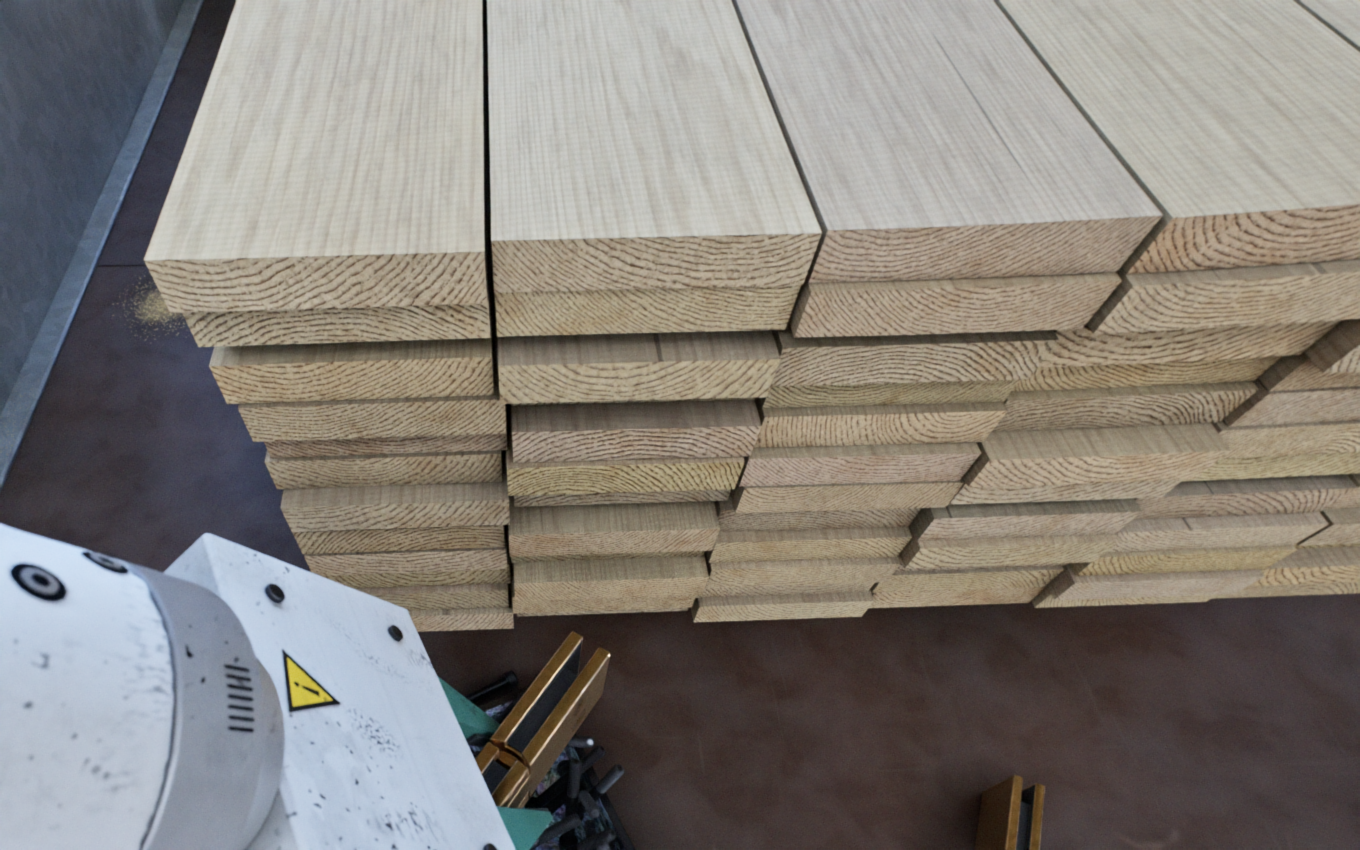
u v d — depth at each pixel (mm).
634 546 429
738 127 303
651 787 525
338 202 275
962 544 440
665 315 296
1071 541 441
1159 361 341
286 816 153
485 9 447
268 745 153
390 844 173
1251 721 553
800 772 531
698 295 288
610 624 594
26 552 115
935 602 517
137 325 781
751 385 323
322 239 263
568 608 489
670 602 487
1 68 741
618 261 272
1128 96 311
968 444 377
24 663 101
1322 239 280
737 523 436
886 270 282
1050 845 505
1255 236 277
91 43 902
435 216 270
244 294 270
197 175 284
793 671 573
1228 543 461
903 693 563
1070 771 532
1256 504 441
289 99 314
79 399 724
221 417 711
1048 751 540
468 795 218
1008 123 303
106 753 110
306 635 198
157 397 725
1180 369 357
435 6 359
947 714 554
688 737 545
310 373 314
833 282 286
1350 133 293
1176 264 285
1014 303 292
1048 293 289
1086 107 308
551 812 491
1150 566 475
